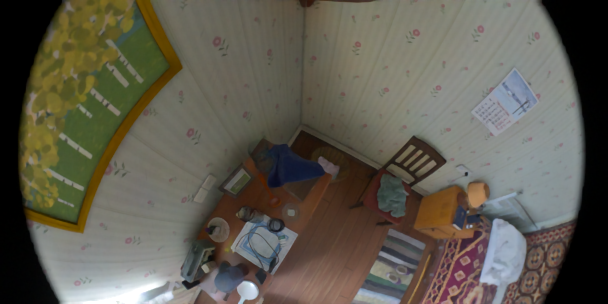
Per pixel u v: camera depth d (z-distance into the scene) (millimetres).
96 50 118
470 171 952
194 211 774
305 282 1373
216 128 690
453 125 813
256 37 599
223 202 846
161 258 582
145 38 222
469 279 732
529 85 237
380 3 532
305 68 1175
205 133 636
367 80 985
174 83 389
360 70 950
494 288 579
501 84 390
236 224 804
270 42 700
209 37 407
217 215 816
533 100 250
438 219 1138
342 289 1336
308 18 797
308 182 836
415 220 1615
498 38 261
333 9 681
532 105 269
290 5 635
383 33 664
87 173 187
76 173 150
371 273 1392
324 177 920
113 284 251
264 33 624
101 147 222
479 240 868
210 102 580
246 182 875
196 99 507
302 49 1021
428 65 651
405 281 1319
